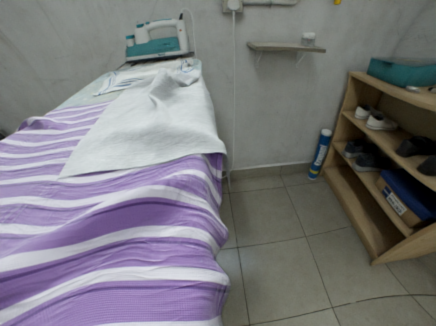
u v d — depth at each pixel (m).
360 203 1.049
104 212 0.127
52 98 0.871
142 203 0.137
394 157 0.685
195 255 0.119
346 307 0.707
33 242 0.110
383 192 0.797
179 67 0.494
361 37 0.810
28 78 0.794
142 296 0.097
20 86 0.814
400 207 0.697
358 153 1.024
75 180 0.177
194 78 0.381
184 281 0.103
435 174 0.573
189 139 0.206
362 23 0.770
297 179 1.364
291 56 0.873
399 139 0.778
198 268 0.113
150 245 0.124
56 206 0.150
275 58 0.878
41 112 0.911
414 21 0.786
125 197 0.134
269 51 0.854
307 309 0.723
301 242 0.992
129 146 0.209
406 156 0.665
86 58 0.776
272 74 0.933
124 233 0.129
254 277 0.869
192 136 0.208
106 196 0.159
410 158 0.666
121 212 0.131
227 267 0.919
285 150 1.273
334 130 1.124
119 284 0.102
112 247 0.122
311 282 0.816
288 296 0.780
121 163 0.190
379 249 0.813
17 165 0.202
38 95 0.850
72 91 0.867
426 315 0.687
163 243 0.125
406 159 0.663
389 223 0.916
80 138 0.244
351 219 1.041
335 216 1.095
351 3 0.717
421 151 0.665
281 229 1.068
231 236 1.056
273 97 1.018
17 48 0.719
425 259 0.811
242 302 0.779
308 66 0.910
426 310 0.697
